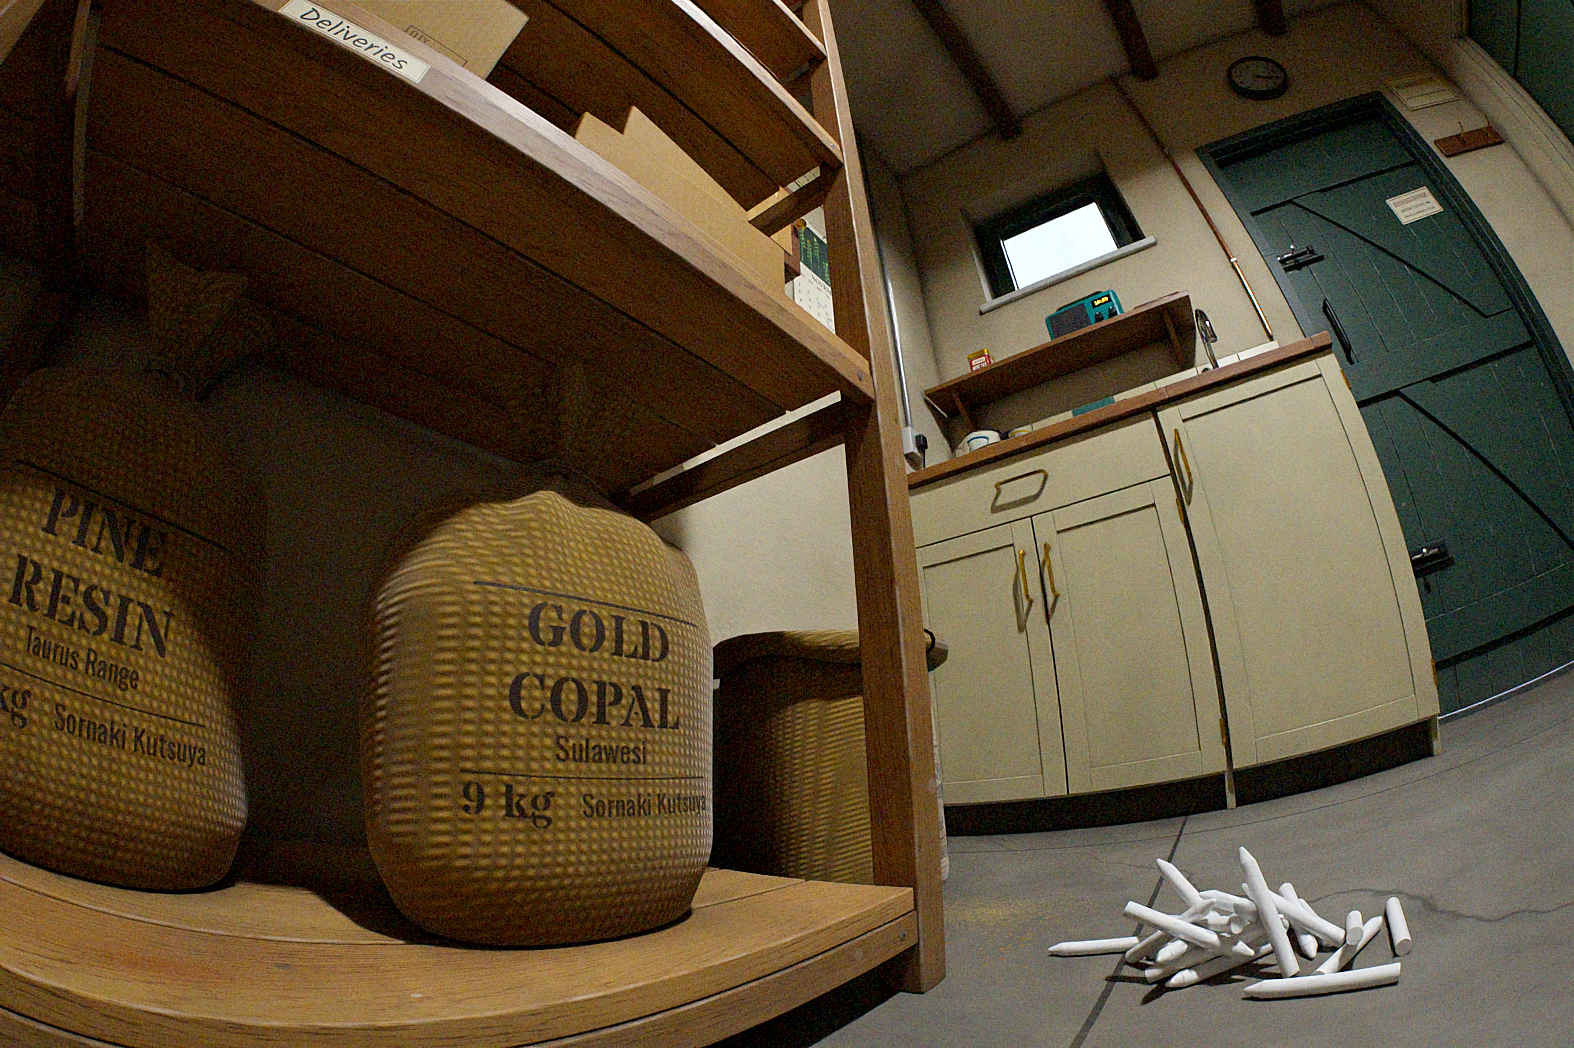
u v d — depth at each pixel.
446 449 0.671
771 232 0.862
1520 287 0.872
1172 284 1.712
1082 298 1.817
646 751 0.342
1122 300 1.818
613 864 0.299
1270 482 1.018
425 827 0.248
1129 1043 0.247
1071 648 1.199
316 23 0.190
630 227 0.382
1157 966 0.327
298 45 0.192
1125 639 1.136
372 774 0.259
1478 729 0.676
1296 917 0.295
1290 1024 0.194
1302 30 1.455
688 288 0.485
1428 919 0.216
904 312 2.115
